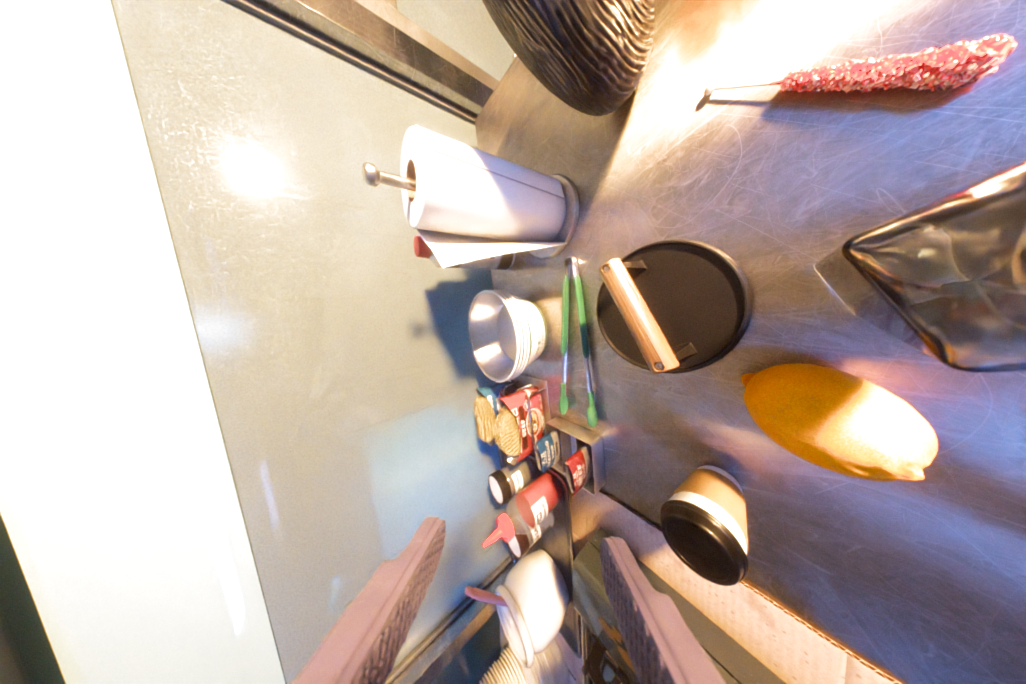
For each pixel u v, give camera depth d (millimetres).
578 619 482
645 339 232
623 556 105
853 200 174
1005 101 132
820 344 196
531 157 427
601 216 335
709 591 288
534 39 180
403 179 256
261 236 2574
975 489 154
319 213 2887
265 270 2599
